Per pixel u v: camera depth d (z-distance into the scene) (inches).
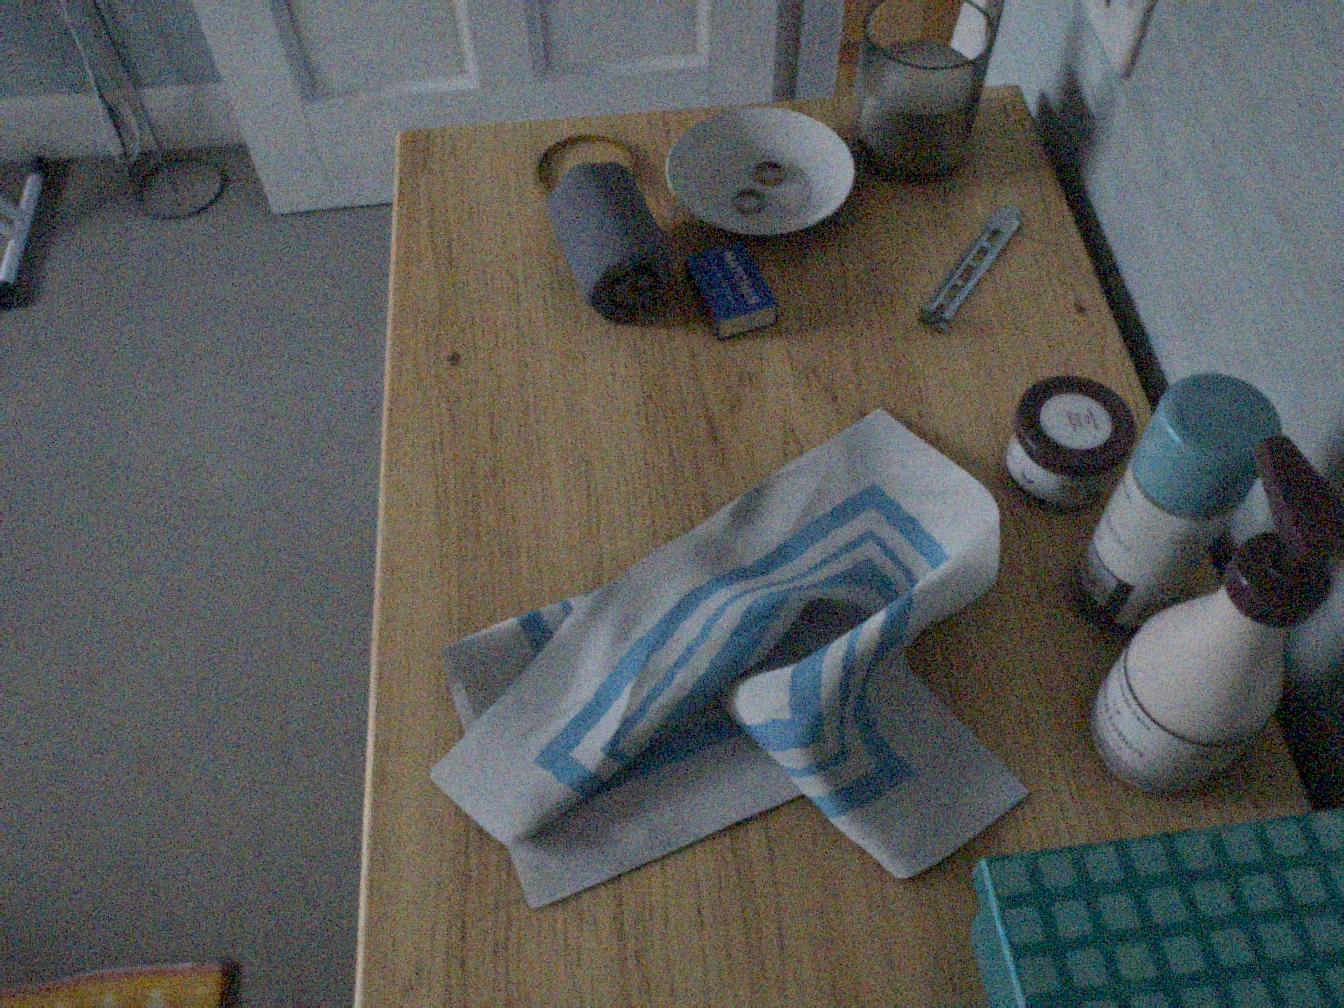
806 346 28.01
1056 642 23.64
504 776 21.95
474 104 79.10
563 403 27.18
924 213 30.41
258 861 59.30
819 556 24.65
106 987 55.84
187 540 69.84
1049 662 23.40
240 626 66.63
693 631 22.61
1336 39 20.30
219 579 68.34
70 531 70.32
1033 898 18.26
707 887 21.09
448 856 21.47
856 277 29.21
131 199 86.06
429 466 26.26
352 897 58.25
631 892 21.07
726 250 28.85
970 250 29.54
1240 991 17.48
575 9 74.91
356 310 79.71
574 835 21.58
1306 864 18.48
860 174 31.25
